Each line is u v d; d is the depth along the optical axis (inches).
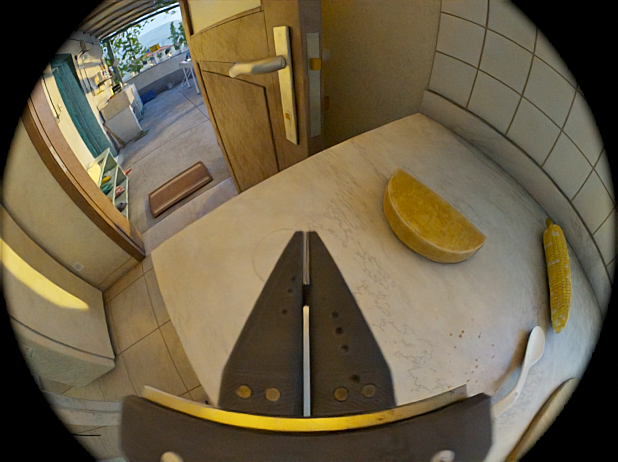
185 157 74.18
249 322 2.57
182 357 35.40
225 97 23.13
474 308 6.53
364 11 11.93
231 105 23.00
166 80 157.64
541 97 5.26
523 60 4.67
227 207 9.95
